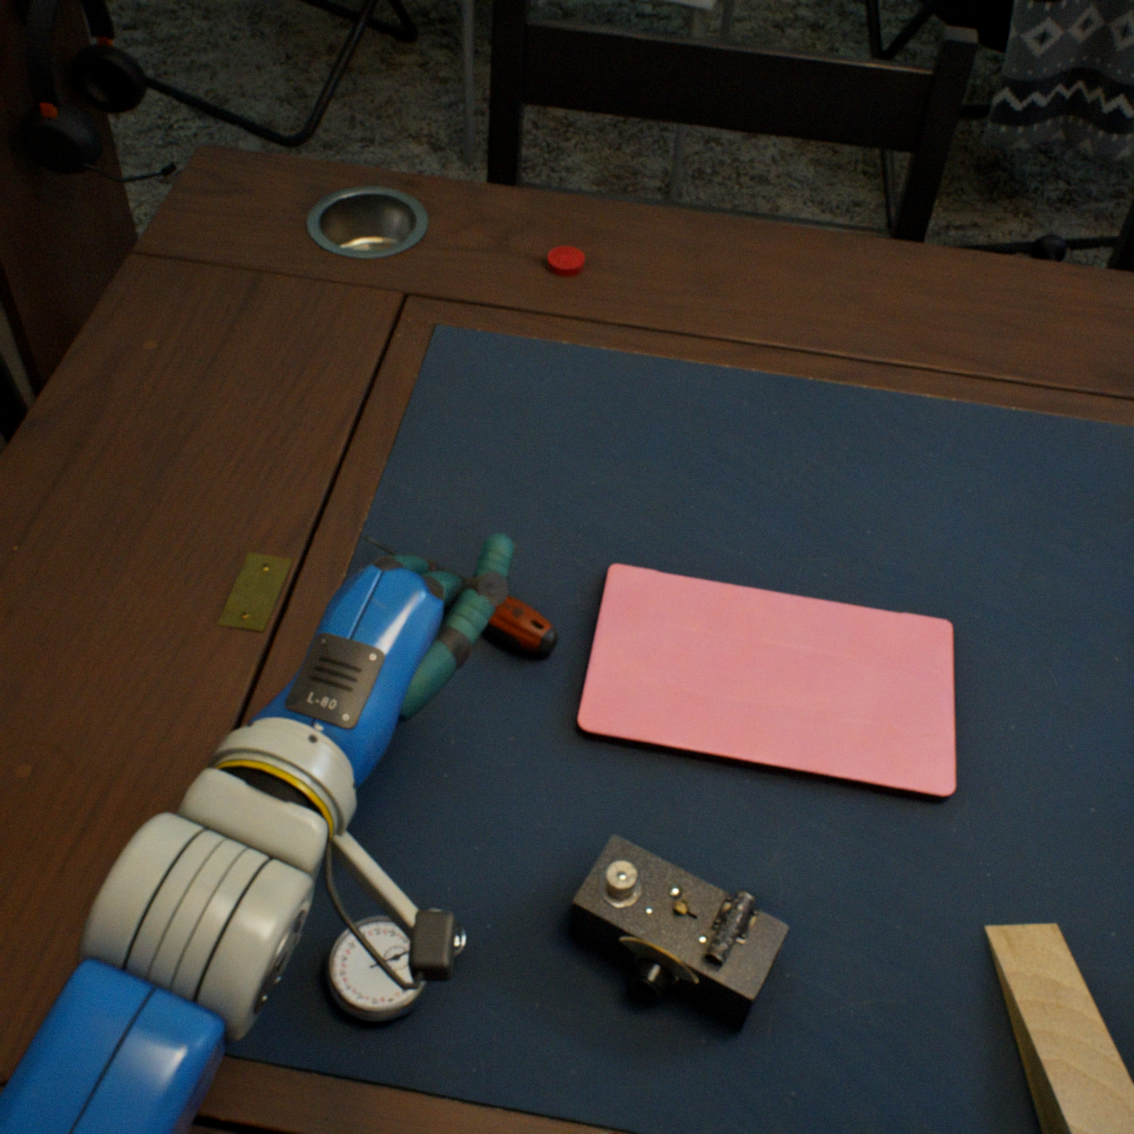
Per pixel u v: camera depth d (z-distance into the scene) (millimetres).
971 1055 653
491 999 660
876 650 800
